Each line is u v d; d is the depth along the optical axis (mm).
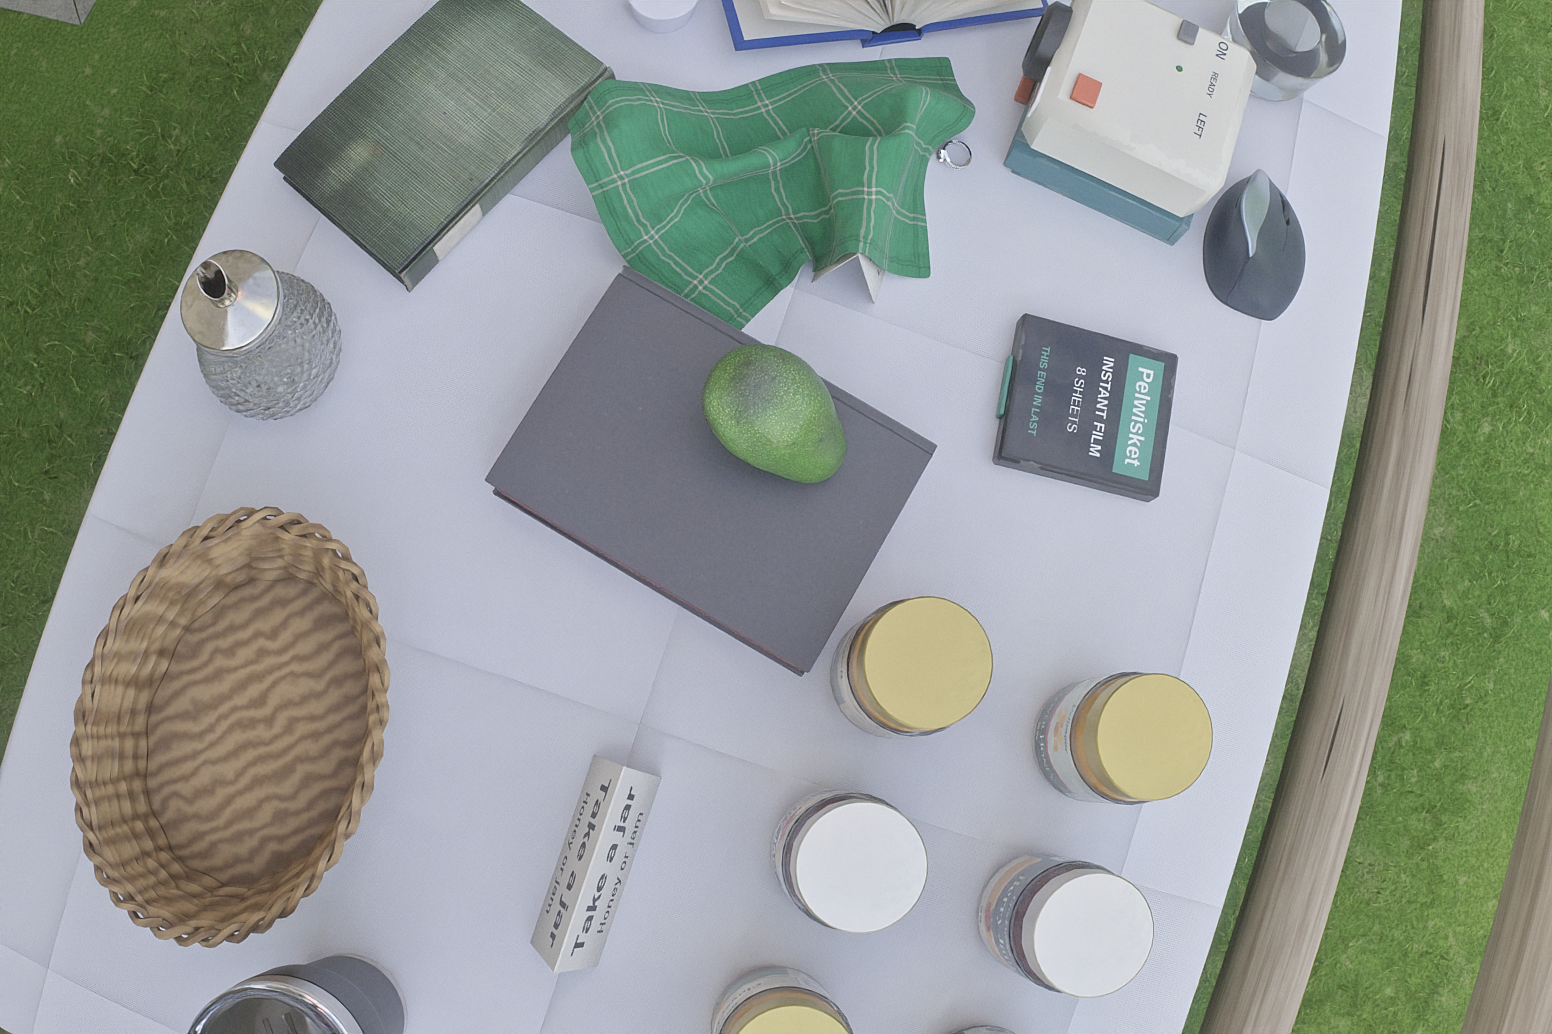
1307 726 1238
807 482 745
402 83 800
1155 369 818
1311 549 823
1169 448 828
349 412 788
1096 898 651
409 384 795
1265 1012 1146
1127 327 841
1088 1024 753
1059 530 811
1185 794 786
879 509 763
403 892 736
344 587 705
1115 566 810
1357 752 1195
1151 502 820
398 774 750
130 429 774
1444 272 1302
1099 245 851
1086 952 645
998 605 799
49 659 742
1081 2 787
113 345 1526
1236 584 814
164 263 1552
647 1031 733
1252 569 817
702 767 766
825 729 776
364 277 805
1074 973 643
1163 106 771
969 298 835
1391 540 1242
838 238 777
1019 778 780
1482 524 1634
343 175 785
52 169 1564
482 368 800
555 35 816
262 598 757
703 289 820
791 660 742
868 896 643
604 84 772
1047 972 642
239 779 735
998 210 849
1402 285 1333
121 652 698
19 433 1491
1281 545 822
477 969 731
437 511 781
